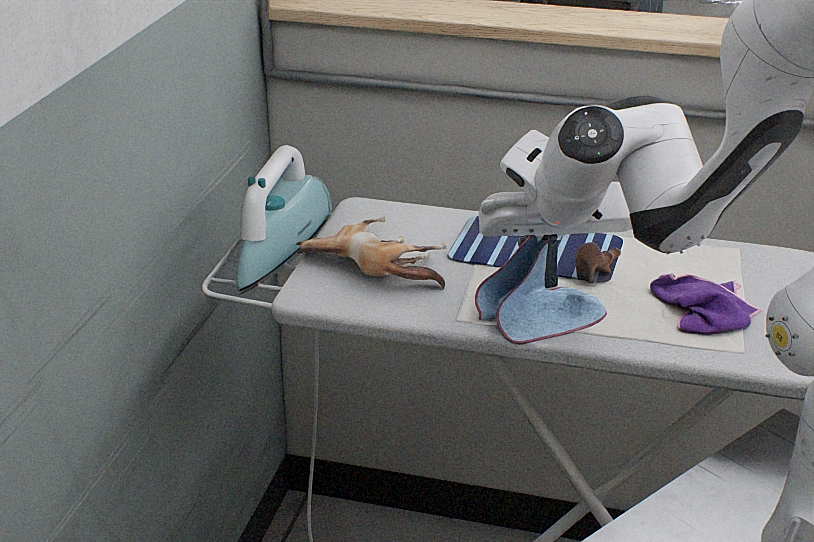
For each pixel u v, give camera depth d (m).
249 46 2.102
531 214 1.490
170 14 1.772
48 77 1.461
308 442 2.601
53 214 1.512
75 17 1.506
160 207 1.823
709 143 2.045
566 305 1.653
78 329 1.616
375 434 2.543
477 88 2.088
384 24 2.072
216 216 2.051
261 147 2.226
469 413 2.453
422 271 1.699
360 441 2.563
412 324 1.639
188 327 1.992
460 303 1.688
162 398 1.924
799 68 1.147
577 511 1.989
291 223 1.824
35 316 1.501
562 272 1.755
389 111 2.167
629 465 1.917
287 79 2.187
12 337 1.454
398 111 2.162
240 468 2.343
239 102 2.088
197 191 1.955
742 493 1.496
